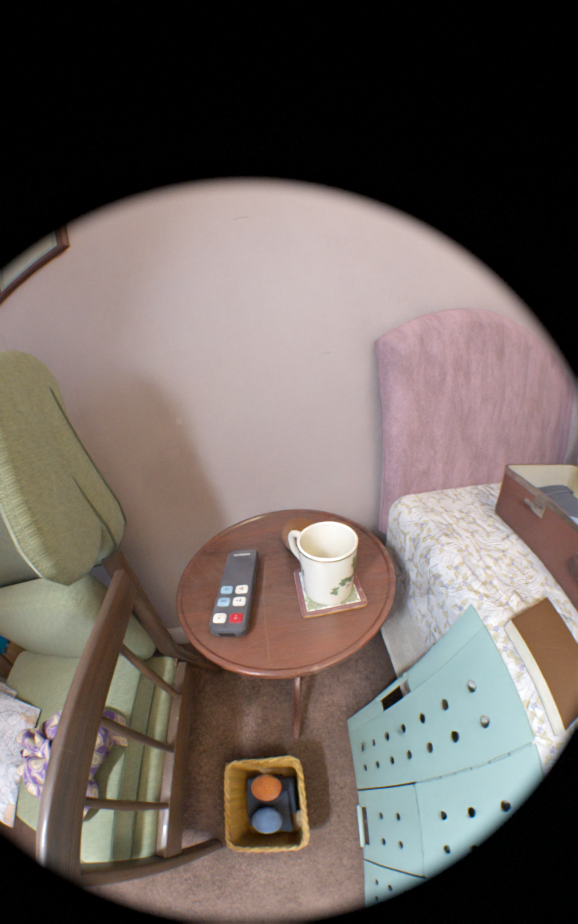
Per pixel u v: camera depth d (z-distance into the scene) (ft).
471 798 0.473
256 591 1.357
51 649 1.552
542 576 0.778
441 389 1.158
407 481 1.624
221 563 1.608
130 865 0.495
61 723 0.670
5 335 0.906
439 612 1.213
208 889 0.859
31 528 0.722
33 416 0.726
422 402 1.242
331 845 1.121
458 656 0.935
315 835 1.245
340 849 1.063
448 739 0.817
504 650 0.677
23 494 0.682
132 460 1.790
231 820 1.242
